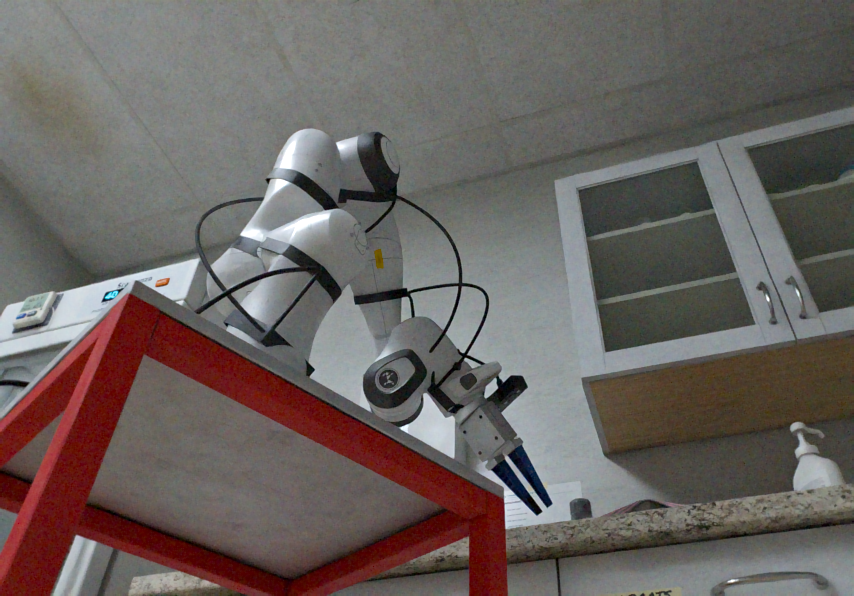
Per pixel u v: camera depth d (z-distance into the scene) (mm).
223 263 1035
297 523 882
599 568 1040
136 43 2395
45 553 453
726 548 1002
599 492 1776
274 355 874
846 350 1516
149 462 785
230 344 641
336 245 967
